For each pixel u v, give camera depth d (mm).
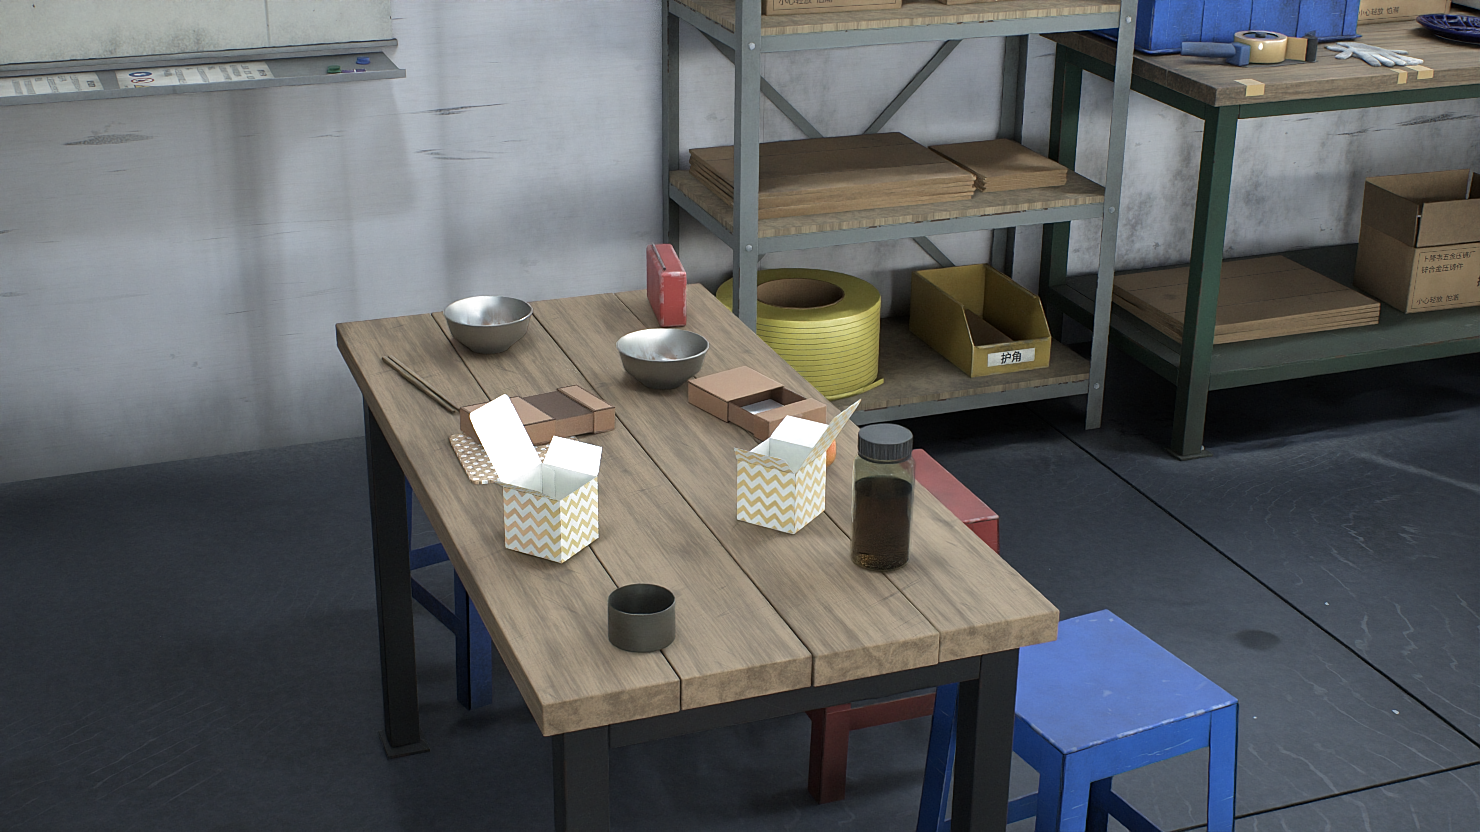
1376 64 4235
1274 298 4664
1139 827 2840
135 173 4084
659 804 3126
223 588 3787
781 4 4025
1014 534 4040
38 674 3481
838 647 2118
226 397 4330
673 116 4444
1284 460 4401
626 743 2097
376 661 3535
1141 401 4716
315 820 3076
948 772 2774
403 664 3211
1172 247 5079
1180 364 4358
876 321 4375
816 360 4285
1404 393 4781
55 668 3501
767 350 2950
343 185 4249
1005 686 2254
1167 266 5033
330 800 3127
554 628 2152
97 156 4045
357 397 4438
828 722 3086
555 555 2293
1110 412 4651
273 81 3874
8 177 3998
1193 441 4394
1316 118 5091
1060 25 4145
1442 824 3096
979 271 4757
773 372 2867
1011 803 2864
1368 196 4797
